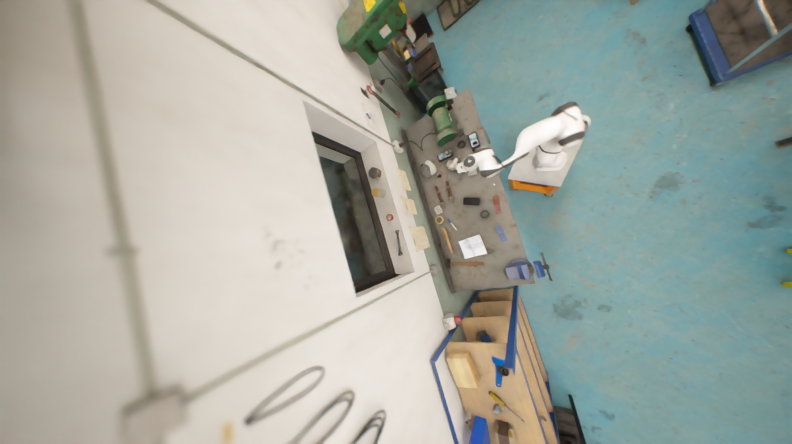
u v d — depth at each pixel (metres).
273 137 0.803
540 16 2.011
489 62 2.285
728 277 1.560
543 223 2.158
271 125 0.810
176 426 0.396
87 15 0.484
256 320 0.587
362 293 1.028
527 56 2.096
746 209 1.490
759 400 1.538
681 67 1.585
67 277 0.371
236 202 0.631
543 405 1.503
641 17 1.669
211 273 0.536
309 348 0.687
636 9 1.679
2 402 0.302
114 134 0.466
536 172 1.597
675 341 1.736
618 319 1.915
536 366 1.839
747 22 1.328
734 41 1.360
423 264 1.562
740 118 1.467
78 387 0.351
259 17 0.917
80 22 0.458
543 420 1.512
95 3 0.501
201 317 0.497
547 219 2.136
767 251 1.460
